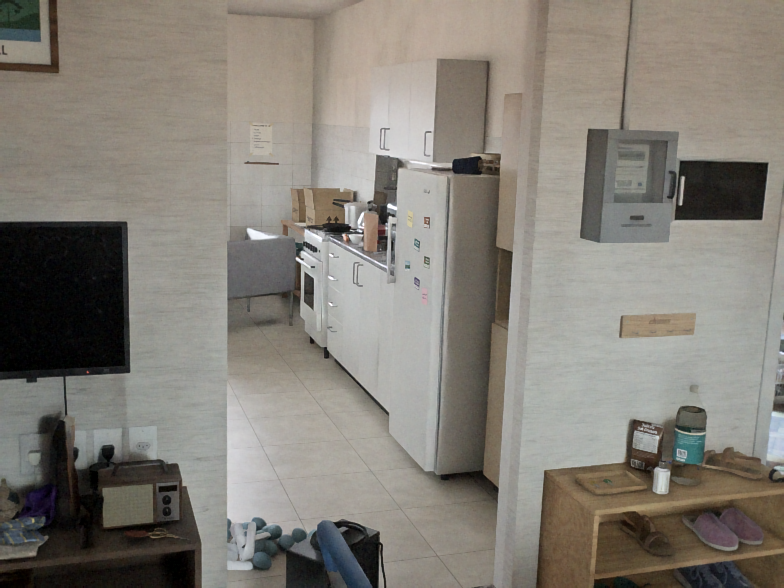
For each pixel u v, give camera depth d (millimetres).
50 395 2626
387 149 5674
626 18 2962
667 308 3224
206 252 2686
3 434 2606
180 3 2534
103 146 2542
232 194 8786
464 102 4969
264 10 8087
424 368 4256
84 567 2743
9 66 2412
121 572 2745
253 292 7106
